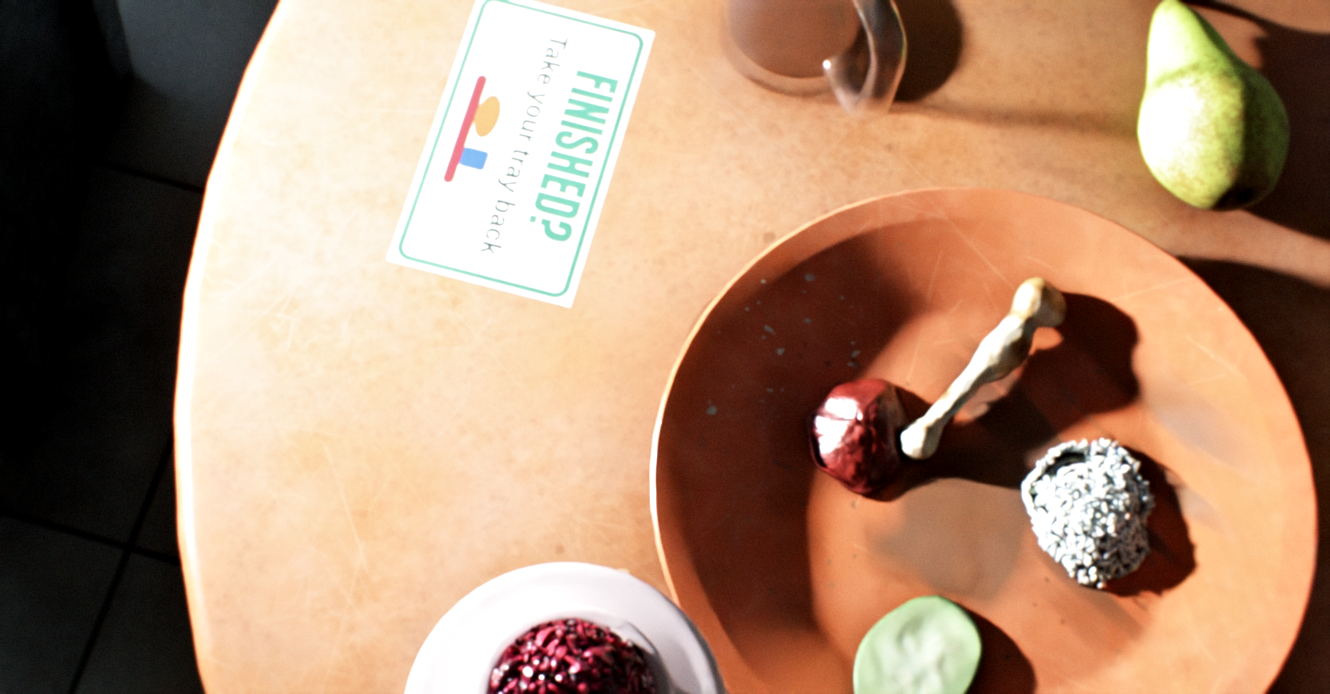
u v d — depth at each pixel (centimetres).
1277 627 72.9
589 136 81.5
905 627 73.2
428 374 77.3
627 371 77.8
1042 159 82.2
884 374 77.7
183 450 75.8
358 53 82.4
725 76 82.8
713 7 84.0
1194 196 78.5
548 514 75.5
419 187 80.2
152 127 164.6
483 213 79.9
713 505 74.2
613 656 61.6
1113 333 78.2
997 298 78.8
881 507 75.7
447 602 74.1
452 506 75.4
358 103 81.5
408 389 77.1
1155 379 77.7
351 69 82.1
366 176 80.3
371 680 72.9
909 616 73.4
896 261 78.4
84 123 158.3
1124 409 77.6
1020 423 77.2
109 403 155.7
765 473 75.8
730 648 71.6
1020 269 78.7
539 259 79.3
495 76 82.2
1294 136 83.2
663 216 80.3
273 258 78.8
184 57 167.2
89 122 159.8
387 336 77.8
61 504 152.5
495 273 79.0
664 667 62.4
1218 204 78.4
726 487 74.8
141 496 153.1
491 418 76.8
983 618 74.3
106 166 163.1
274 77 81.8
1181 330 77.6
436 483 75.7
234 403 76.5
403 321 78.1
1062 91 83.4
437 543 74.9
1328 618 75.6
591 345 78.1
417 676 64.1
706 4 84.1
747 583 73.5
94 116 161.2
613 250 79.7
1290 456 75.3
